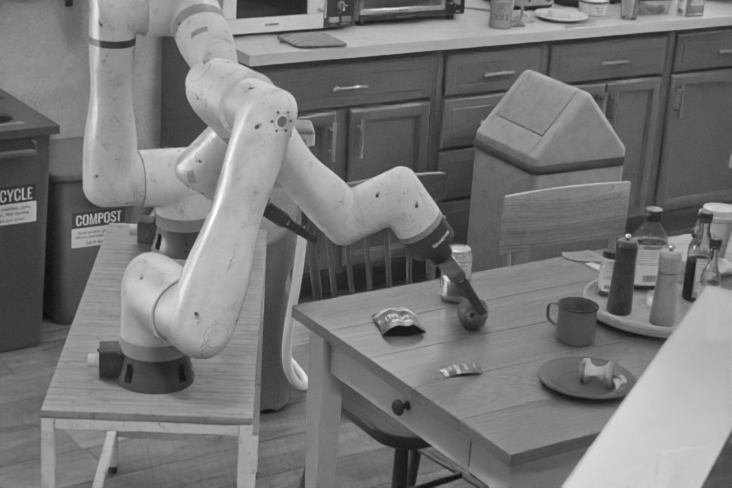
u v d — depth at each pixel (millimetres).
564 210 4131
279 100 2799
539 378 3091
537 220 4093
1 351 4867
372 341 3258
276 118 2802
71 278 5047
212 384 3104
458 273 3234
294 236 4459
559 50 5621
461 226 5630
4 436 4349
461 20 5603
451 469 3945
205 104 2911
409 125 5368
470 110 5481
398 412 3145
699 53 6009
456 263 3245
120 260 3720
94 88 3569
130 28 3520
